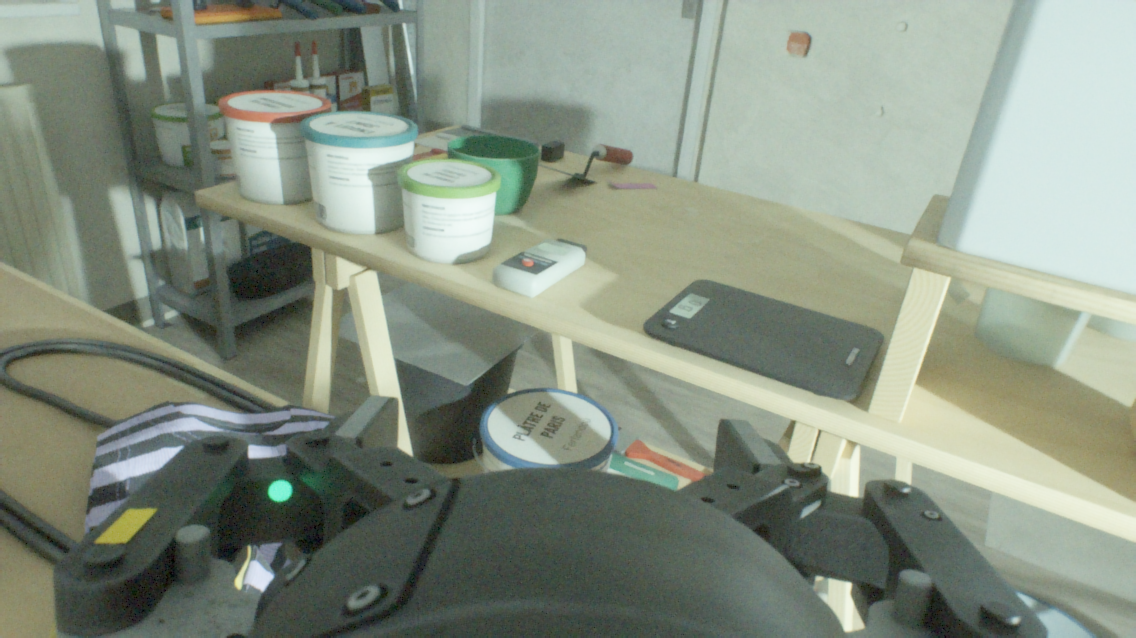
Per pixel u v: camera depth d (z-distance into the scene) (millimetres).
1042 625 105
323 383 1180
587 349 2360
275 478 150
